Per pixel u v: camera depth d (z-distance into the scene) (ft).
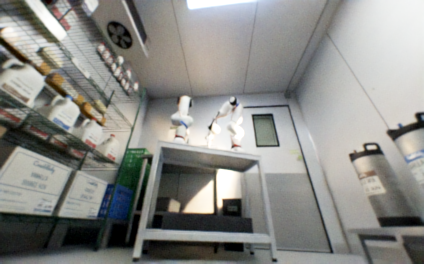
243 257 3.875
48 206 2.934
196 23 6.458
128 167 6.643
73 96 4.304
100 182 4.165
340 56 5.764
